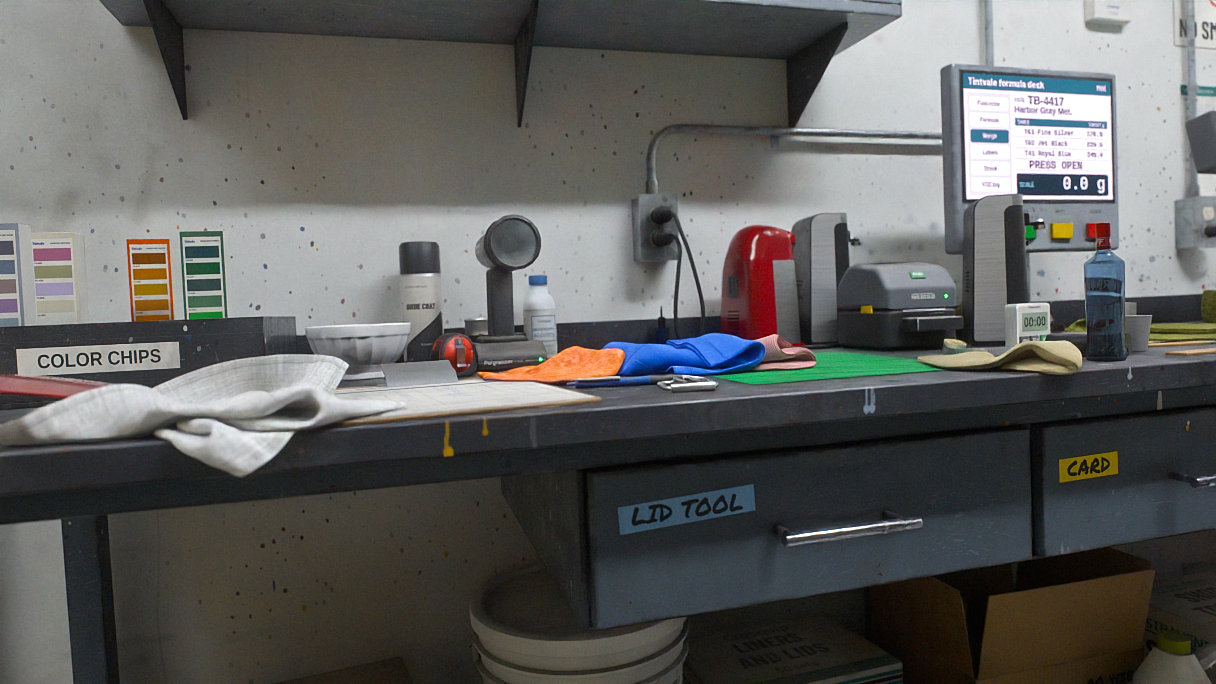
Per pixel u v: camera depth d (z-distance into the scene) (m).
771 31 1.291
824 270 1.313
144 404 0.555
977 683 1.142
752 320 1.244
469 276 1.299
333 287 1.240
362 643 1.265
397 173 1.263
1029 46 1.607
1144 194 1.704
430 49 1.272
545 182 1.331
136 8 1.084
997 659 1.144
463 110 1.290
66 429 0.546
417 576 1.287
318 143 1.228
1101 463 0.835
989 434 0.793
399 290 1.268
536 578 1.183
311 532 1.239
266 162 1.208
